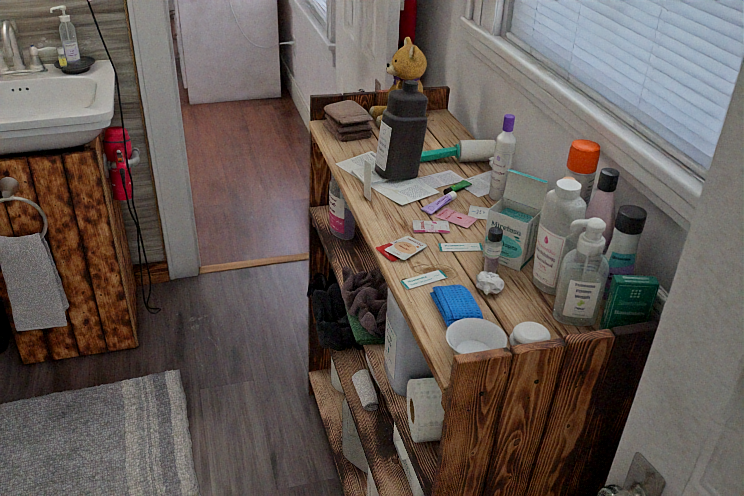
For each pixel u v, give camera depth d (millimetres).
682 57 1051
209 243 3066
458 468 1100
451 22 1857
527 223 1206
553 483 1199
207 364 2438
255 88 4407
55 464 2050
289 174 3615
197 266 2859
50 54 2255
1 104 2155
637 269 1210
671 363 825
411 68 1670
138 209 2639
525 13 1491
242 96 4412
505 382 1017
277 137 3981
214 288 2799
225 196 3410
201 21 4095
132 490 1985
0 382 2332
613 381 1088
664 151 1104
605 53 1238
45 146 2005
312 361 2241
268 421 2230
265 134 4010
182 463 2060
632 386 1109
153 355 2467
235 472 2062
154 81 2393
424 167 1589
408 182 1524
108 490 1981
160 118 2469
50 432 2149
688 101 1047
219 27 4142
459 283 1226
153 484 2003
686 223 1047
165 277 2811
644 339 1052
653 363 854
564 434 1128
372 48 2083
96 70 2232
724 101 977
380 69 2008
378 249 1302
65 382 2343
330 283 2044
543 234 1162
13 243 2085
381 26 1944
